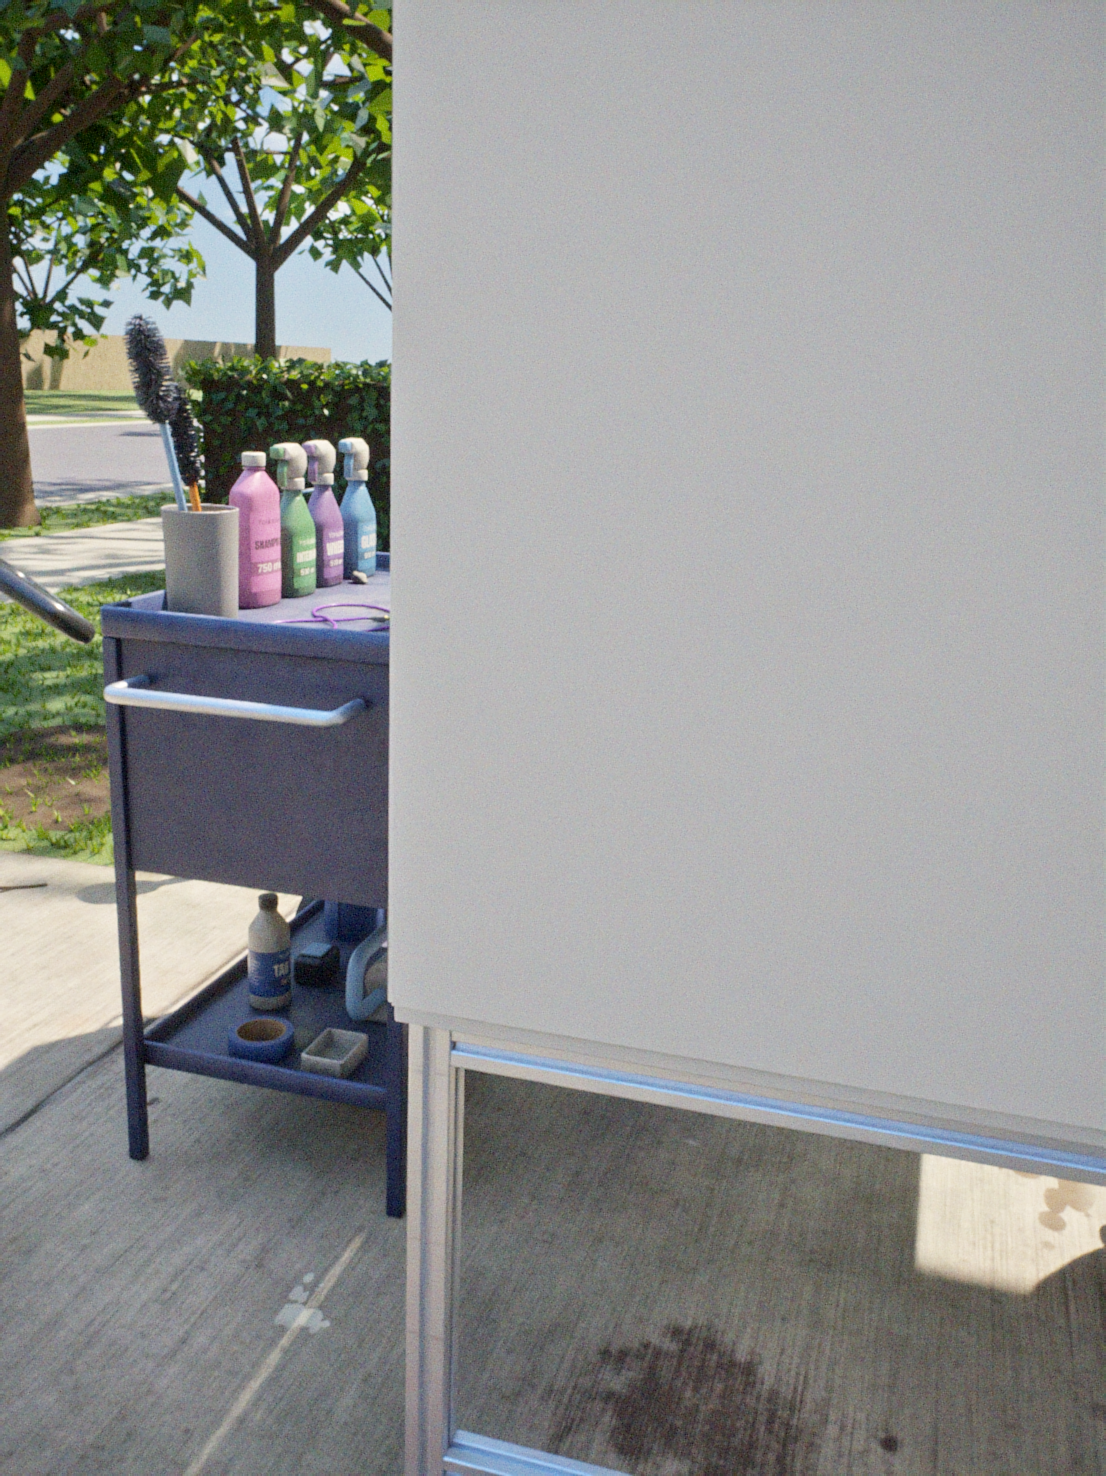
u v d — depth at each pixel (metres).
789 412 0.970
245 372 7.464
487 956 1.151
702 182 0.948
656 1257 1.984
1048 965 1.016
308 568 2.263
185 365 7.583
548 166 0.975
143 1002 2.699
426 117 0.991
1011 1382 1.763
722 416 0.984
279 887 1.972
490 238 1.000
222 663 1.907
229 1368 1.732
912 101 0.898
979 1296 1.927
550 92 0.962
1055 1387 1.758
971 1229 2.080
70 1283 1.878
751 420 0.979
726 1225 2.065
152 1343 1.771
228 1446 1.608
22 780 4.049
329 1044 2.194
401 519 1.075
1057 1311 1.903
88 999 2.702
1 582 1.557
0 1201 2.052
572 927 1.122
